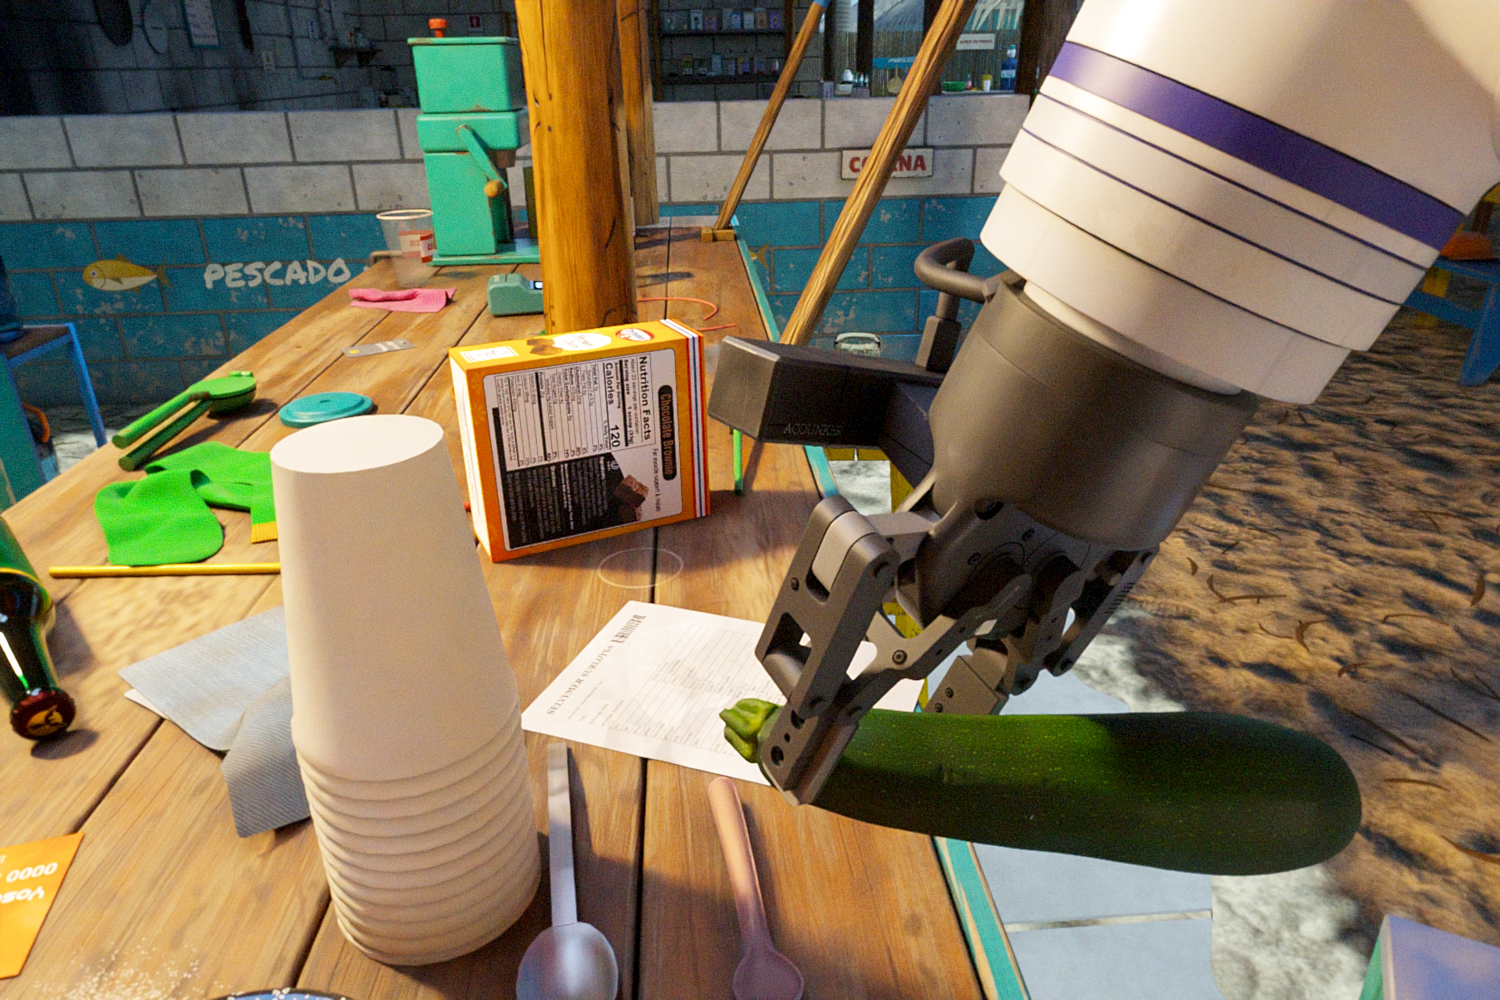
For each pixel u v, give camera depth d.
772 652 0.279
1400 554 2.655
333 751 0.372
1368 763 1.877
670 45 9.242
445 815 0.386
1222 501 2.980
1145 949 1.493
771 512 0.814
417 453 0.352
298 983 0.404
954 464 0.262
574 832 0.479
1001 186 3.928
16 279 3.821
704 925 0.426
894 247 3.997
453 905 0.403
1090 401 0.237
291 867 0.462
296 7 7.488
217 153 3.690
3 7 4.208
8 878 0.457
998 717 0.325
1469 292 5.452
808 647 0.288
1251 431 3.525
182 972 0.409
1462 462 3.234
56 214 3.737
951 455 0.263
